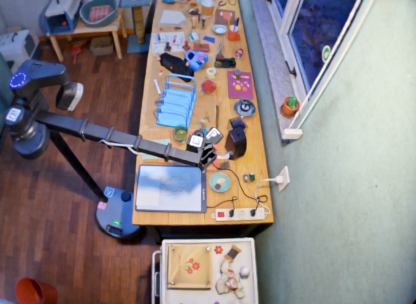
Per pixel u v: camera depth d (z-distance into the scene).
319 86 0.863
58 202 1.976
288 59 1.360
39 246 1.797
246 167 1.405
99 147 2.226
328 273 0.760
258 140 1.486
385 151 0.541
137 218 1.243
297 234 1.029
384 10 0.492
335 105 0.765
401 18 0.438
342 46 0.703
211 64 1.728
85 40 2.835
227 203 1.309
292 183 1.104
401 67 0.469
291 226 1.096
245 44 1.847
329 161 0.805
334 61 0.756
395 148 0.506
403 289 0.418
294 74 1.286
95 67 2.643
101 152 2.206
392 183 0.512
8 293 1.572
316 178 0.891
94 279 1.738
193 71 1.593
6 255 1.718
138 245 1.885
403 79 0.467
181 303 1.054
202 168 0.884
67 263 1.768
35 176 2.056
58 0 2.109
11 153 2.130
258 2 1.623
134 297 1.709
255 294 1.071
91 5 2.428
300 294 0.947
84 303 1.647
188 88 1.620
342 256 0.694
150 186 1.312
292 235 1.079
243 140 1.323
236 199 1.293
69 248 1.821
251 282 1.114
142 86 2.557
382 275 0.505
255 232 1.668
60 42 2.812
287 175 1.145
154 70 1.672
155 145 0.835
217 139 0.978
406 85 0.460
